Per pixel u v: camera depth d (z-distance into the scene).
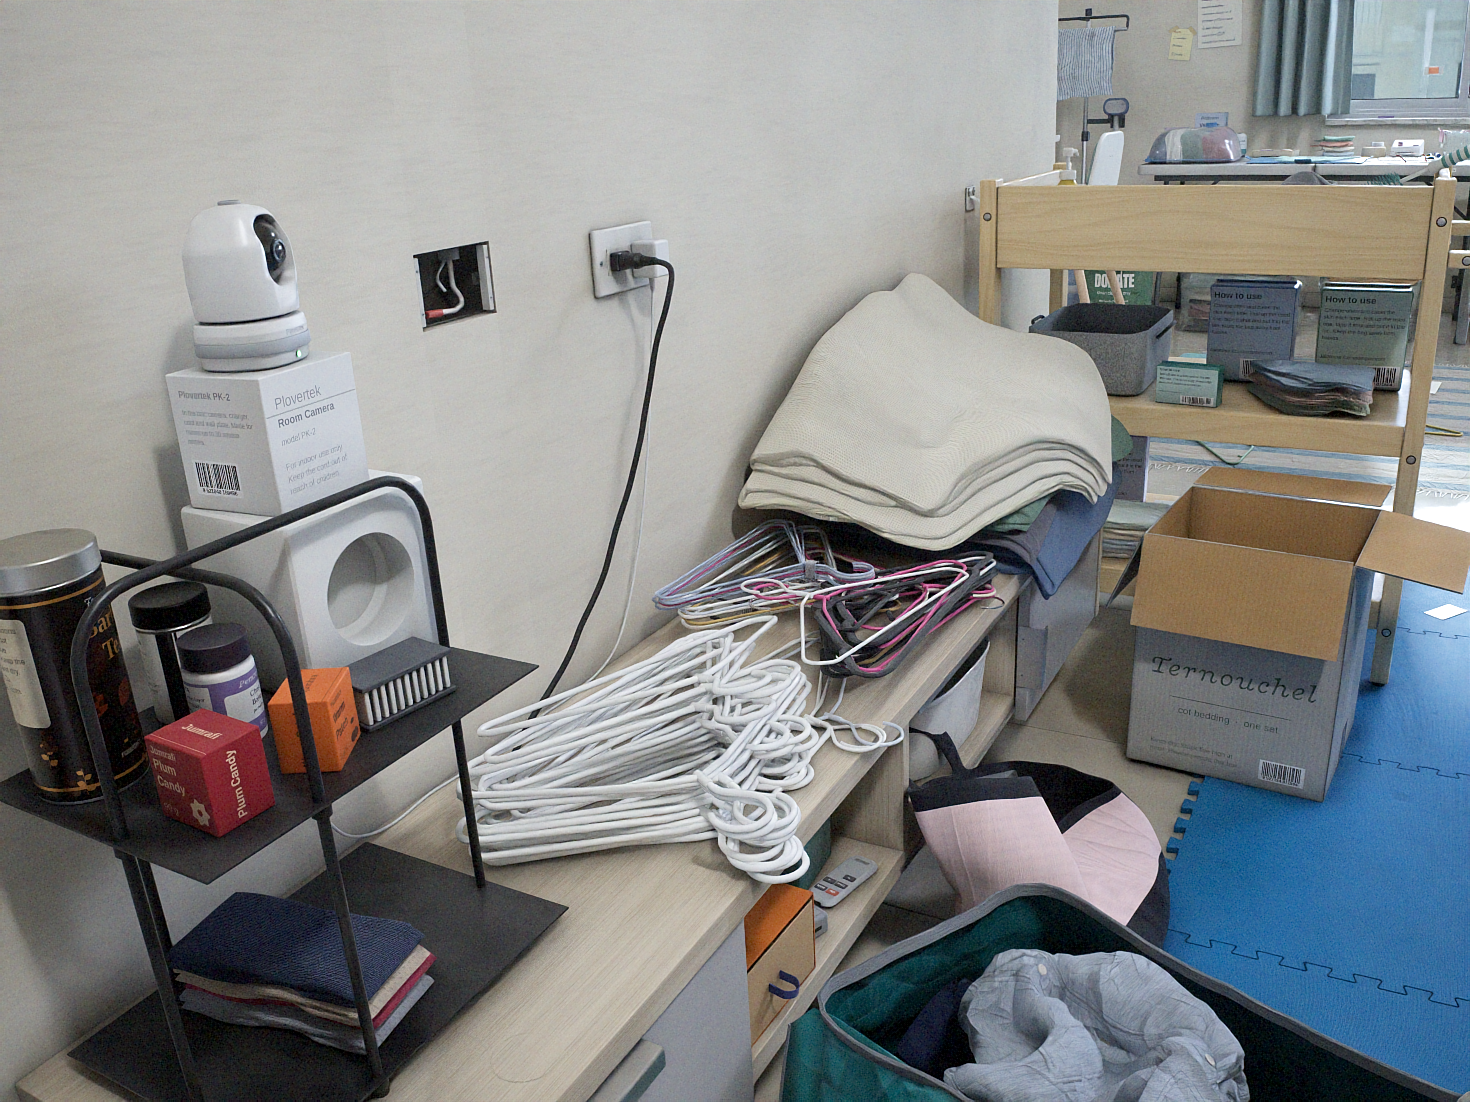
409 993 0.913
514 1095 0.846
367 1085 0.837
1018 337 2.081
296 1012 0.893
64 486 0.856
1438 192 1.949
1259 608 1.844
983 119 2.469
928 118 2.205
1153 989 1.063
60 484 0.853
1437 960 1.551
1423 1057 1.395
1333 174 5.151
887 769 1.486
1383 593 2.201
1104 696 2.320
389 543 0.947
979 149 2.469
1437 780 1.953
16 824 0.854
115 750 0.780
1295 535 2.094
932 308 2.095
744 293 1.690
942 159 2.292
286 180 0.992
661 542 1.582
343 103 1.032
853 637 1.364
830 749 1.281
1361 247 2.038
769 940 1.215
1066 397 1.894
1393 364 2.357
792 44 1.719
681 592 1.644
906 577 1.636
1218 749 1.985
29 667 0.740
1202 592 1.889
